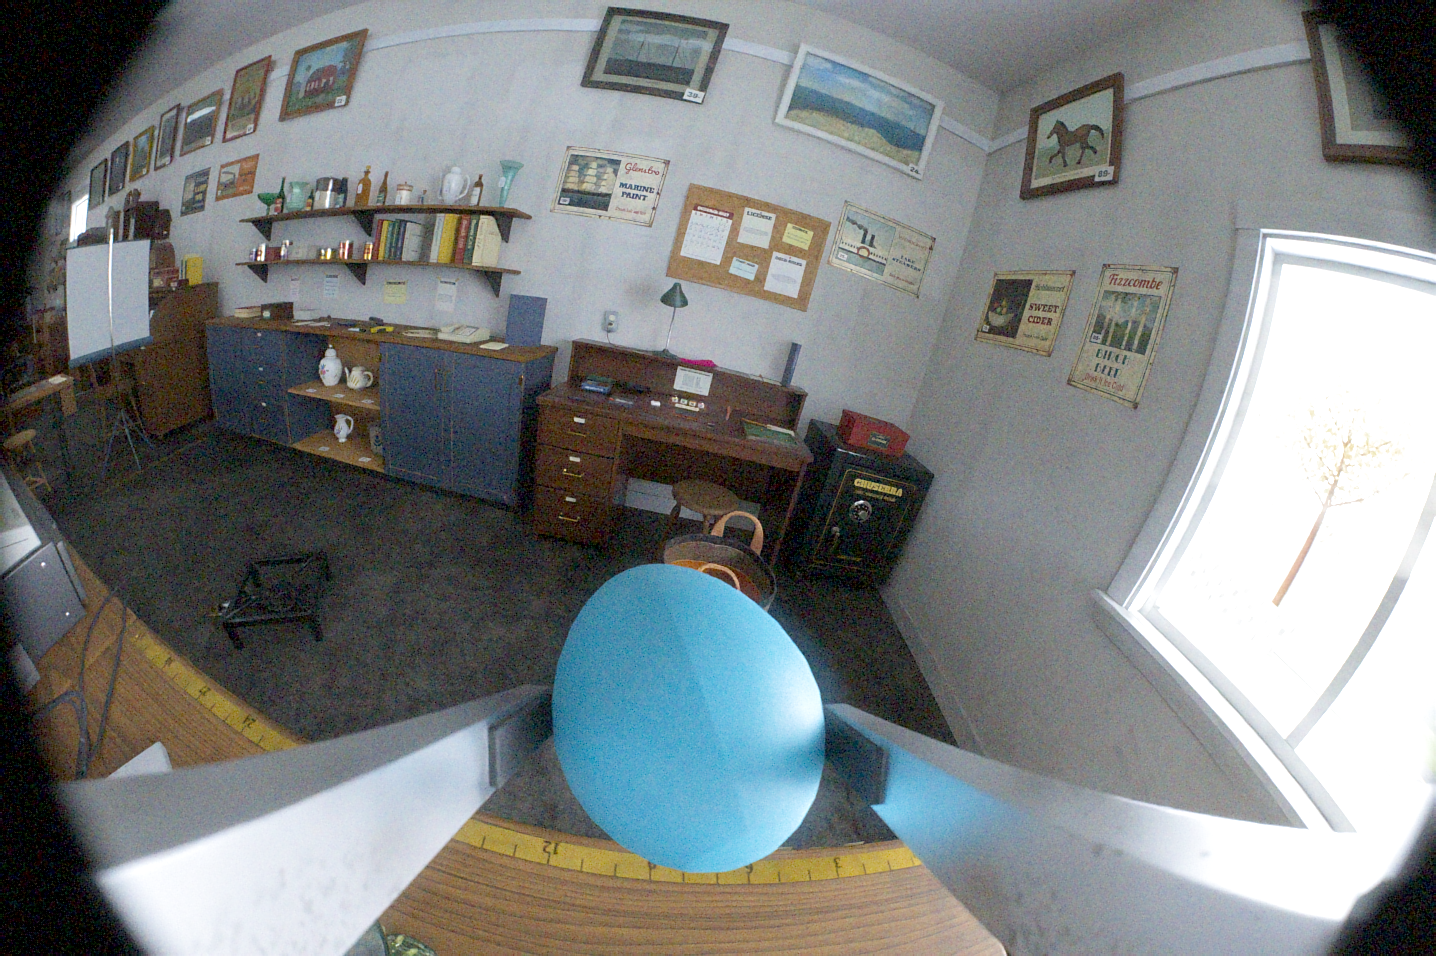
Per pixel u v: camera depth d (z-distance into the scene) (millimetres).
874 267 2123
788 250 2057
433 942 126
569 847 229
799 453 1912
